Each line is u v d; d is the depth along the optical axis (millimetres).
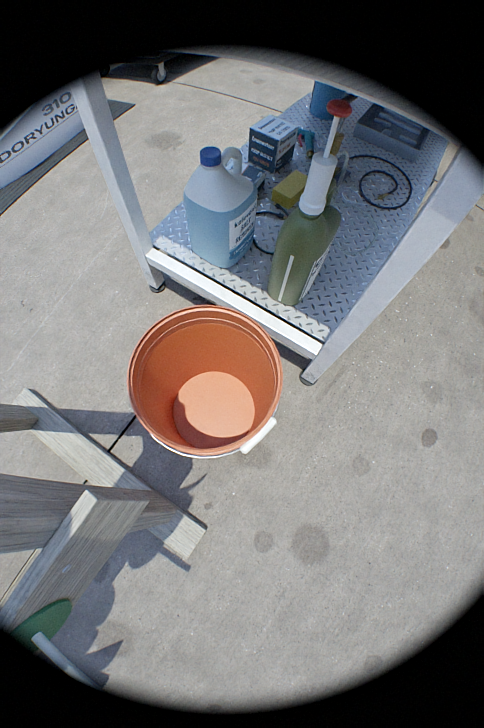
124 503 403
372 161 972
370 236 856
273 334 792
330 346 668
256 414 835
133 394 554
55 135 1239
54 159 1279
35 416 851
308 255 592
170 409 865
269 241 850
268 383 664
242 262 827
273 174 942
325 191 473
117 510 395
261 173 869
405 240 352
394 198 911
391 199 909
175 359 757
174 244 851
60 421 855
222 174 588
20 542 279
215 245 738
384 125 1052
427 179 949
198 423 885
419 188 931
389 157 983
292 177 876
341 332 600
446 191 271
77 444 834
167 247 848
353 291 795
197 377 930
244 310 788
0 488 294
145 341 588
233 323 634
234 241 730
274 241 850
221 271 819
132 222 726
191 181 616
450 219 293
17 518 268
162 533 760
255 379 788
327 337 753
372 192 918
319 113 1036
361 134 993
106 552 436
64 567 341
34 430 847
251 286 802
